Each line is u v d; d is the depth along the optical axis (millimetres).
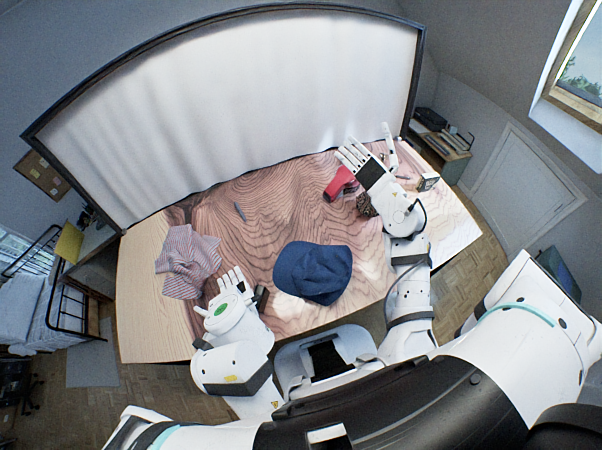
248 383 175
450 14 432
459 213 740
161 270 647
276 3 274
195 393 976
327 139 920
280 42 443
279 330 553
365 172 475
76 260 727
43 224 656
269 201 802
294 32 416
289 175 875
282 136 816
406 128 935
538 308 54
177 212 810
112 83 259
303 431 59
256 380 192
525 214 1036
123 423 61
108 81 244
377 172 453
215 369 191
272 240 711
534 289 72
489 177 1396
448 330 1156
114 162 494
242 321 264
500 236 1452
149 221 798
